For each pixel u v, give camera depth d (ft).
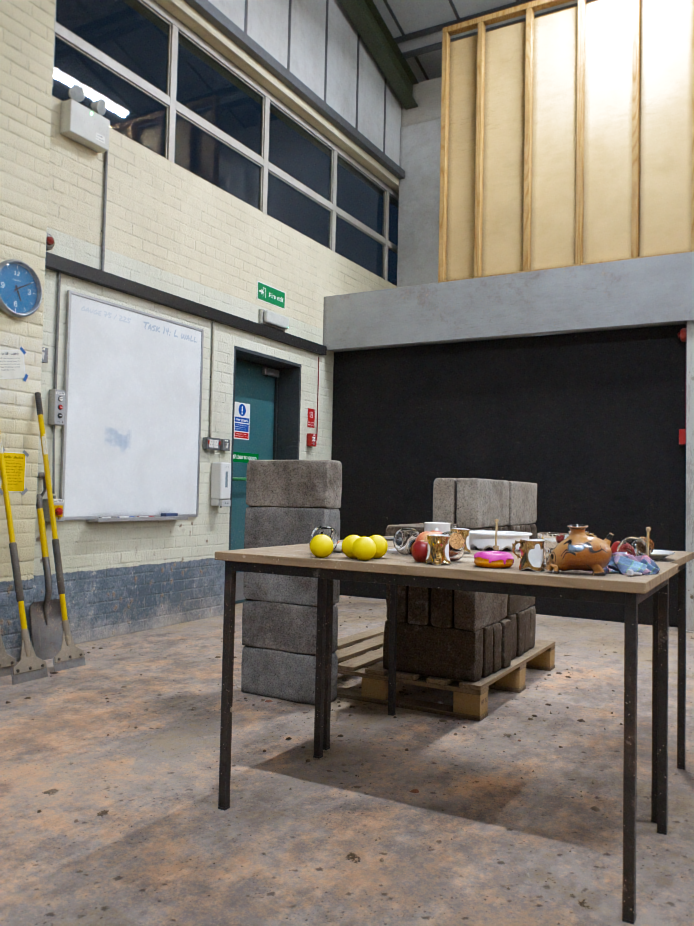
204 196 18.478
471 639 10.792
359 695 11.550
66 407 14.836
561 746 9.549
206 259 18.541
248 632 11.767
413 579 6.593
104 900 5.785
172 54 18.002
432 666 11.075
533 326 20.040
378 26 25.398
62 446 14.795
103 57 16.188
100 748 9.144
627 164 19.440
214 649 14.939
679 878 6.316
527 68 20.576
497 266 20.994
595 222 19.763
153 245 16.989
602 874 6.354
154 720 10.292
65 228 14.915
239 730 9.945
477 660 10.831
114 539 15.999
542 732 10.143
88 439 15.326
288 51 21.564
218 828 7.057
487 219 21.195
